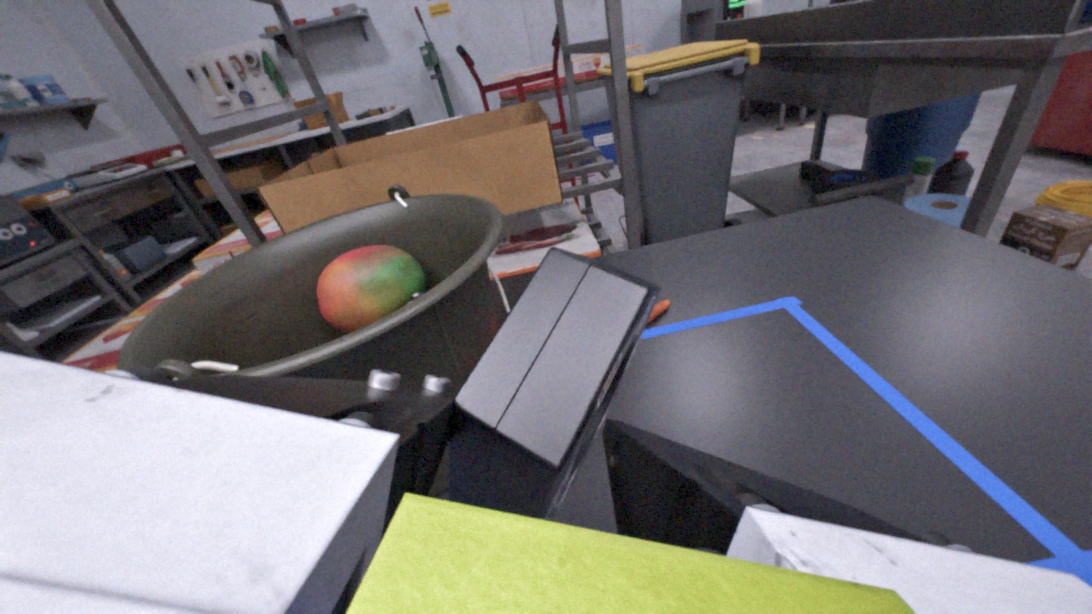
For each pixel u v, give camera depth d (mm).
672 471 64
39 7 3246
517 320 92
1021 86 826
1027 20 771
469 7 3514
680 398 440
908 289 513
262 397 50
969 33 872
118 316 2959
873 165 1955
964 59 927
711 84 1507
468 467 94
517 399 84
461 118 1057
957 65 944
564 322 90
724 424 402
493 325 395
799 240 663
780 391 422
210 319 371
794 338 481
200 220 3727
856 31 1148
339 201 776
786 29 1428
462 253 467
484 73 3796
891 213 677
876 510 312
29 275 2326
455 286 275
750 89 1825
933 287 507
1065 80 2005
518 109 1058
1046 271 491
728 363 469
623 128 797
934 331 448
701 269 649
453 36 3617
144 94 3636
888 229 638
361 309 430
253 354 404
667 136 1603
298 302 461
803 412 396
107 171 3014
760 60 1675
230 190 787
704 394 438
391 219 487
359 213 487
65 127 3267
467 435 87
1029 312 444
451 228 460
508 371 87
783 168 2224
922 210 1202
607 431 105
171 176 3417
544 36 3681
